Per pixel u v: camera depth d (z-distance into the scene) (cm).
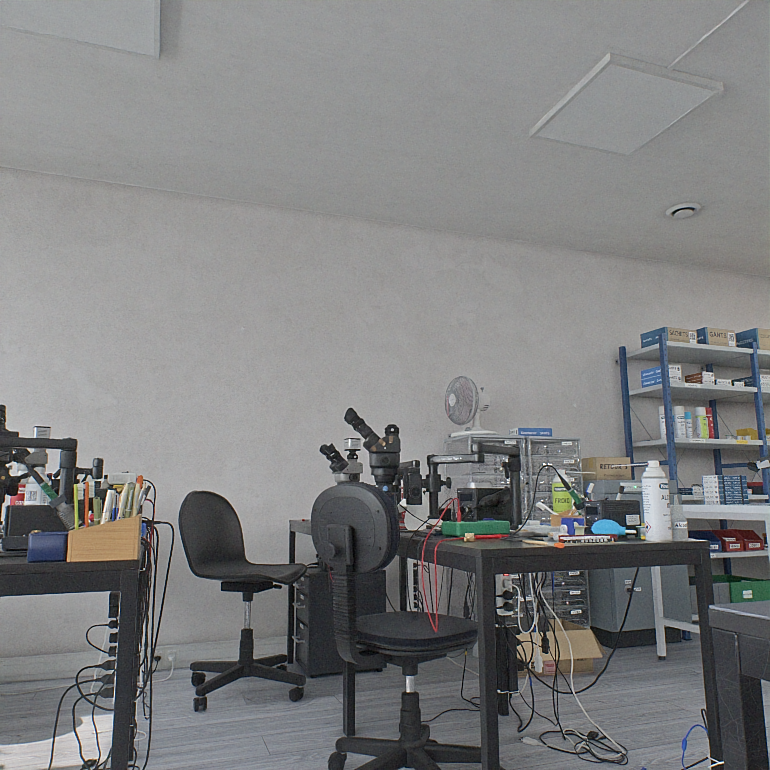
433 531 193.5
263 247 384.6
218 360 365.1
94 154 332.4
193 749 222.0
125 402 345.0
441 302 419.0
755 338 446.9
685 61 263.9
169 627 334.8
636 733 234.4
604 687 291.0
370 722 247.6
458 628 188.2
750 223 421.7
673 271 490.5
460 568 154.9
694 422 473.9
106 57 259.5
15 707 268.0
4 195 341.3
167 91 281.4
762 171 354.0
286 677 276.6
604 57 260.7
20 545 146.3
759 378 438.4
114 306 350.9
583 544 157.5
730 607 66.1
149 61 262.0
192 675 297.1
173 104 290.7
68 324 341.7
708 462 472.3
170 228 367.8
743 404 492.8
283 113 298.0
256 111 296.3
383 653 180.9
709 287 500.3
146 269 359.7
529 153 334.0
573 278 457.8
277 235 388.7
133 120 302.8
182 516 287.3
